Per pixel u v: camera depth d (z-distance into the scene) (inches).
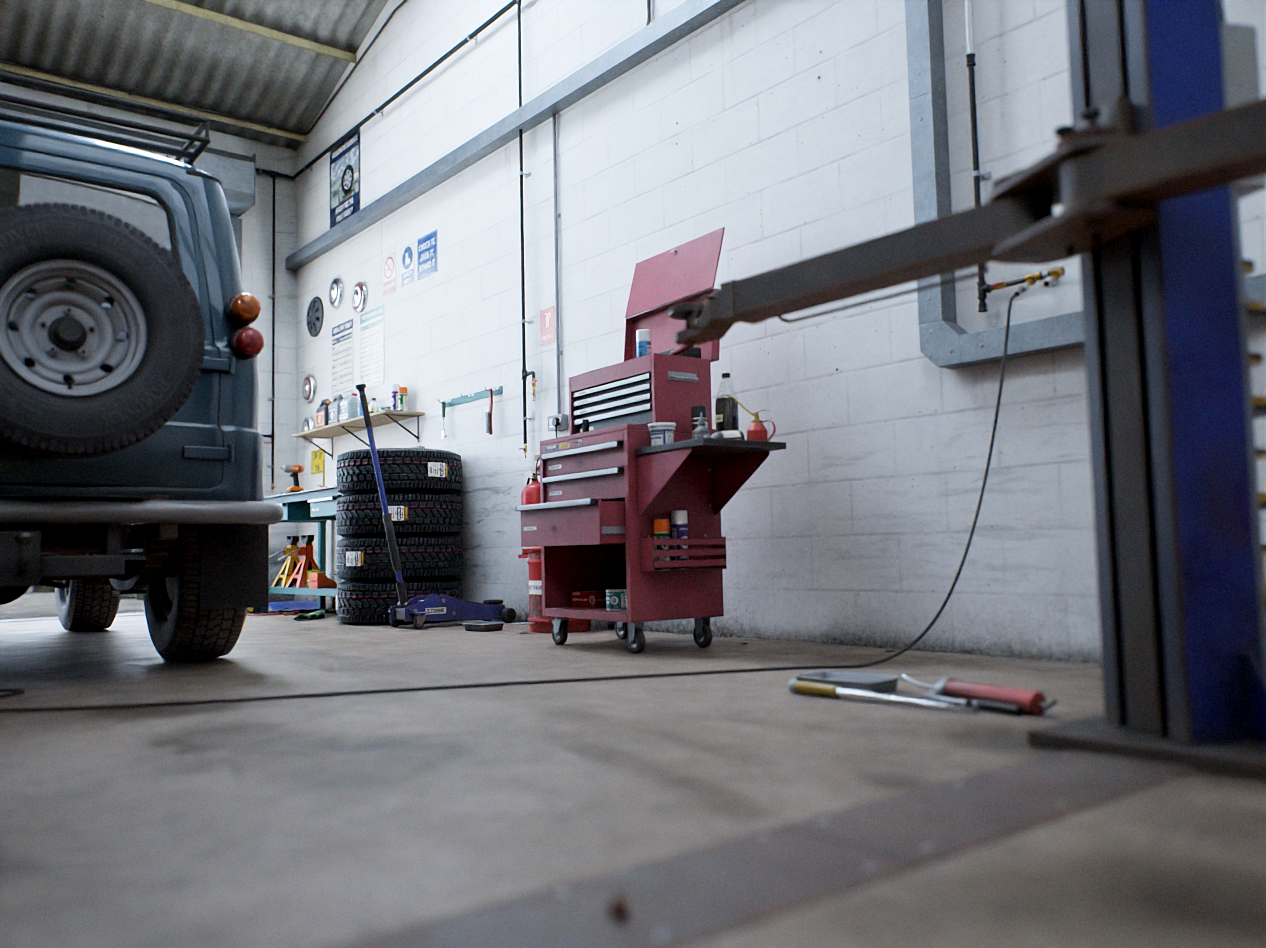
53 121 298.62
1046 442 140.57
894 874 49.88
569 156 231.60
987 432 147.63
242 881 51.18
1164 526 76.48
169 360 127.50
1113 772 70.37
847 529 166.85
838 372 169.30
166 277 128.01
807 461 173.94
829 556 169.59
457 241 270.61
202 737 93.22
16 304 120.64
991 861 51.75
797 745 83.28
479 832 59.26
